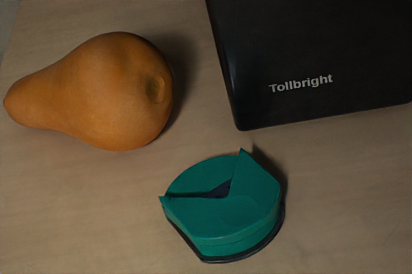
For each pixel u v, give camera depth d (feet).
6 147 1.402
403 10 1.087
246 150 1.250
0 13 2.419
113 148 1.240
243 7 1.075
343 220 1.089
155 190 1.224
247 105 1.213
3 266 1.168
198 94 1.399
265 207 1.053
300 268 1.040
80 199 1.247
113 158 1.310
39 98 1.300
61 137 1.389
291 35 1.113
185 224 1.062
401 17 1.096
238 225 1.039
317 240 1.071
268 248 1.079
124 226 1.176
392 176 1.134
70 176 1.298
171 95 1.266
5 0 2.384
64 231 1.197
